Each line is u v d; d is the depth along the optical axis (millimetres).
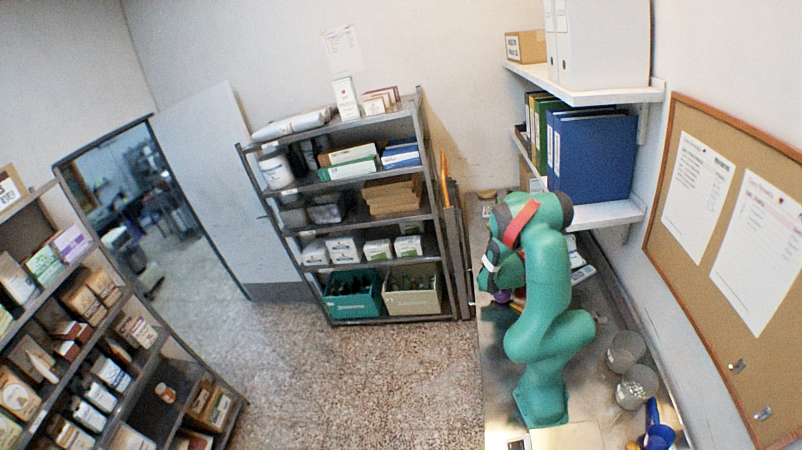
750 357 417
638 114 847
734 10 349
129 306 1519
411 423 1678
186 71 1713
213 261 3737
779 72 297
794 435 251
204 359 2319
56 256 943
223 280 3316
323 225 1875
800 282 303
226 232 2336
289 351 2302
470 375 1886
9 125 751
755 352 404
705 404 560
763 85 344
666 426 652
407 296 2171
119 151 5165
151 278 3380
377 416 1750
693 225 638
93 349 1088
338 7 1513
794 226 318
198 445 1415
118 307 1104
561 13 678
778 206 354
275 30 1585
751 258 435
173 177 2106
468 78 1723
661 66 661
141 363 1195
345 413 1794
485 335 1171
